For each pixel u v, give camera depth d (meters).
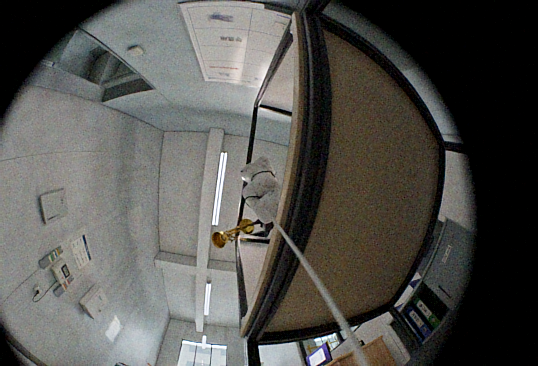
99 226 1.773
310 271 0.100
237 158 3.587
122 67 2.190
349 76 0.130
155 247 4.207
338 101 0.162
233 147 3.484
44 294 0.628
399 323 0.281
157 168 3.544
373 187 0.219
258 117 1.904
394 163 0.190
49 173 0.716
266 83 0.460
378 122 0.161
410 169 0.185
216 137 2.961
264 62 0.620
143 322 3.273
